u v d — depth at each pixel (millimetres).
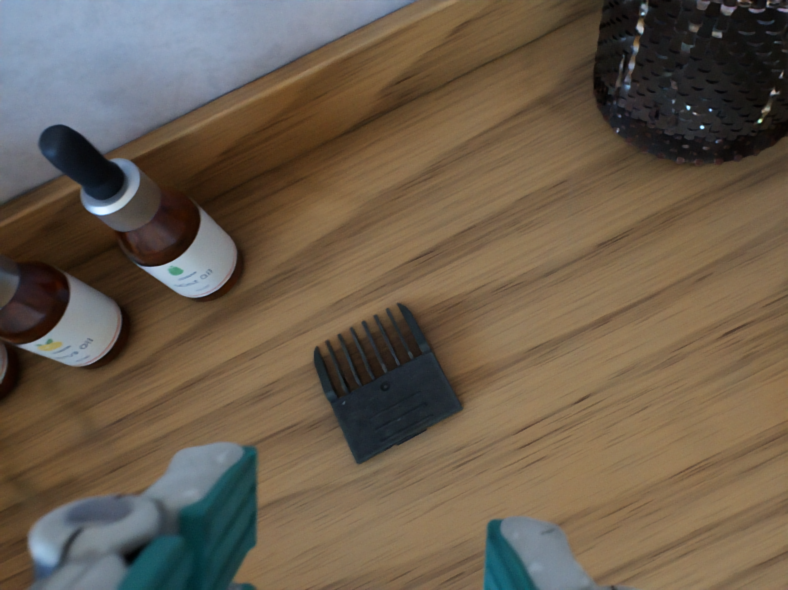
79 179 192
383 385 234
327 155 287
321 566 220
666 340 226
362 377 243
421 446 229
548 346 234
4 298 211
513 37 280
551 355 232
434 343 243
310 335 254
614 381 224
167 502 82
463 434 228
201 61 237
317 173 284
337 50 250
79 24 206
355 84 265
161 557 69
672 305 231
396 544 218
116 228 213
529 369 232
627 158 257
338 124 281
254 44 241
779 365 216
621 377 224
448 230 260
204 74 243
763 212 237
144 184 208
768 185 241
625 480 211
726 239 236
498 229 256
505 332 239
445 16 253
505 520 108
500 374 233
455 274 252
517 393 229
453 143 276
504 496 217
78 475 250
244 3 224
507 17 268
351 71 257
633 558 202
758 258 231
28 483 253
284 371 250
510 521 107
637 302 234
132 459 249
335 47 250
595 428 220
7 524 248
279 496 232
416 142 280
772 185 241
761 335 221
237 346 259
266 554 225
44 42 206
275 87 249
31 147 238
